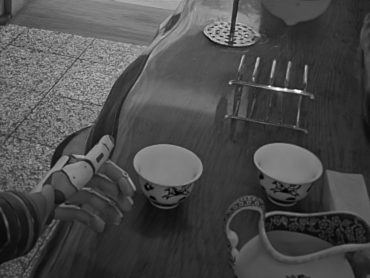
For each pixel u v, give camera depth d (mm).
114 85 1292
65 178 717
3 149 2275
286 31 1402
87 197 795
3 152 2260
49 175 725
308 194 933
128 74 1270
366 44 1276
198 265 801
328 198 843
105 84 2701
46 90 2630
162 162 921
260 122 1060
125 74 1285
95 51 2946
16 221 643
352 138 1064
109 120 1102
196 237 843
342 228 726
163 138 1029
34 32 3071
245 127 1071
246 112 1111
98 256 803
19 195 670
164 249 821
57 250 812
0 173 2161
